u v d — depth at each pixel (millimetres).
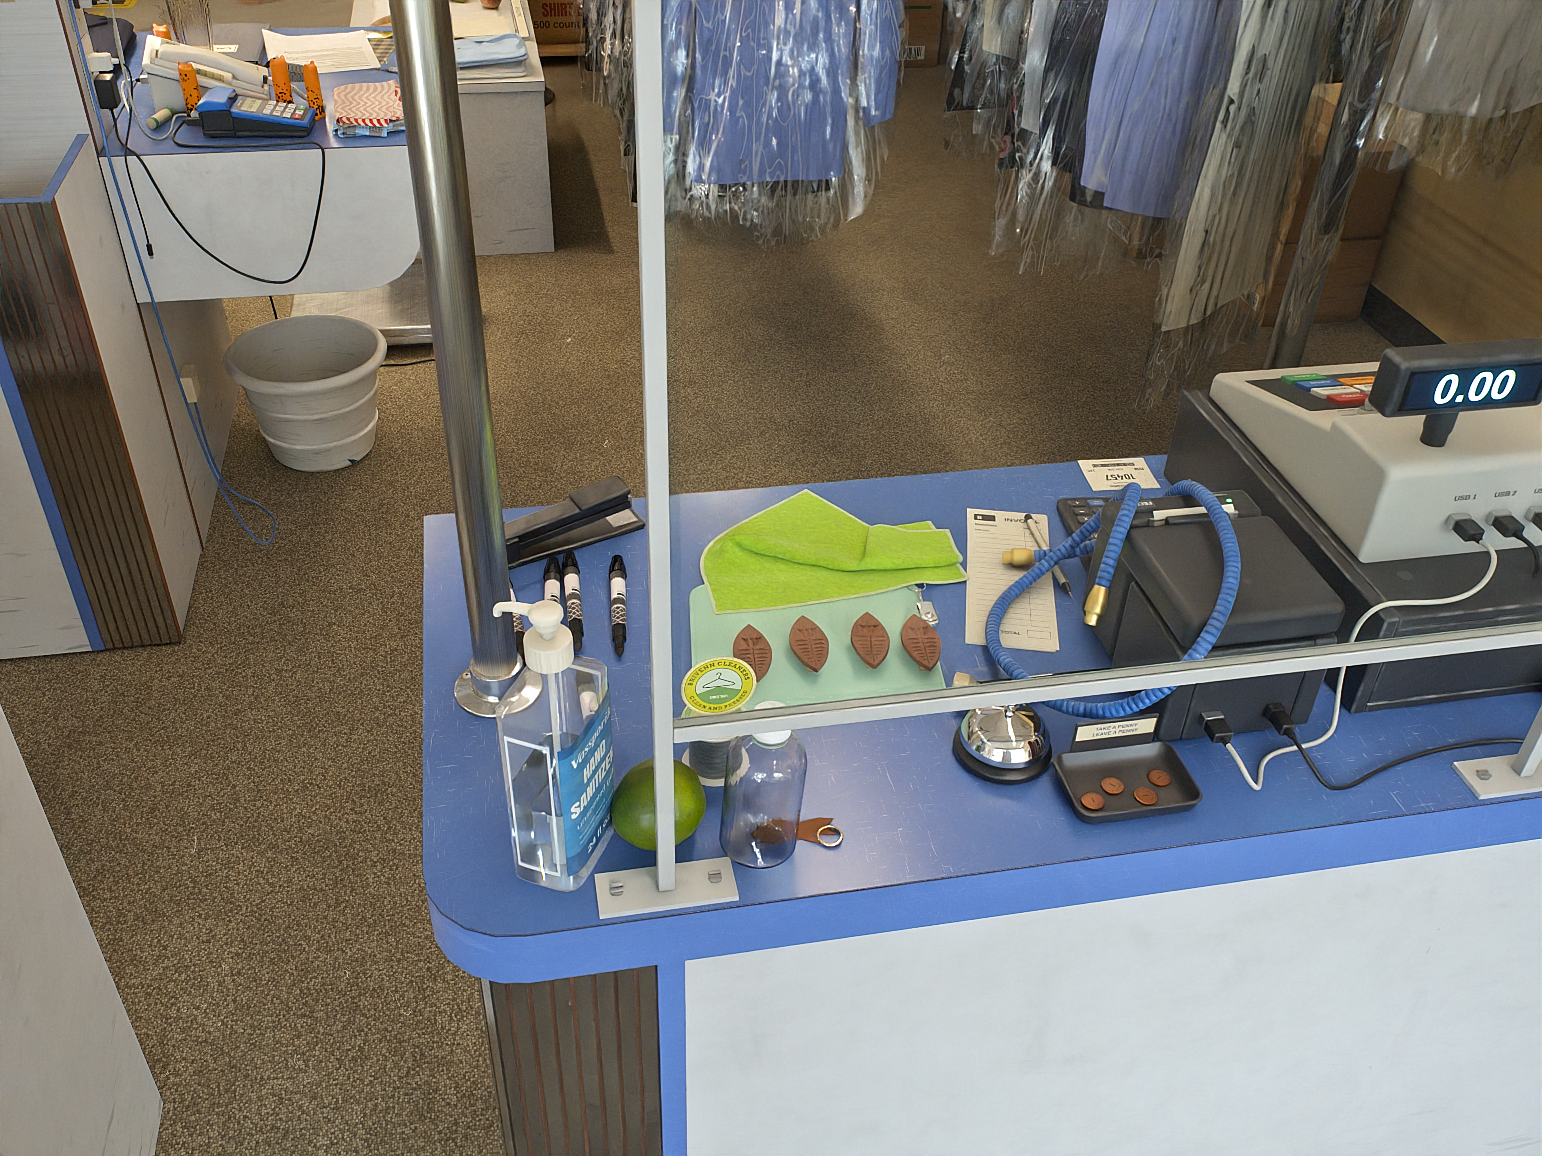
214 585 2844
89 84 2359
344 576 2882
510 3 4493
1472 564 1250
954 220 4525
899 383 3625
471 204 4089
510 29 4307
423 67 893
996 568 1406
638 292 4018
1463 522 1221
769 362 3697
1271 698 1195
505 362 3652
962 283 4136
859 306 3988
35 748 2451
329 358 3294
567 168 4795
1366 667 1214
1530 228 3348
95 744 2463
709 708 954
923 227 4471
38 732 2483
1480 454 1211
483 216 4118
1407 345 3839
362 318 3656
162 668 2633
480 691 1214
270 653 2677
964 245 4364
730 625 1316
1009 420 3487
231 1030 2003
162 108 2581
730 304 3973
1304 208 3759
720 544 1410
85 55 2387
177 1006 2033
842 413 3490
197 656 2664
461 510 1104
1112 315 3991
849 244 4343
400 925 2163
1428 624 1194
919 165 4923
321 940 2136
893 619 1331
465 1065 1969
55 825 2308
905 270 4198
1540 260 3326
